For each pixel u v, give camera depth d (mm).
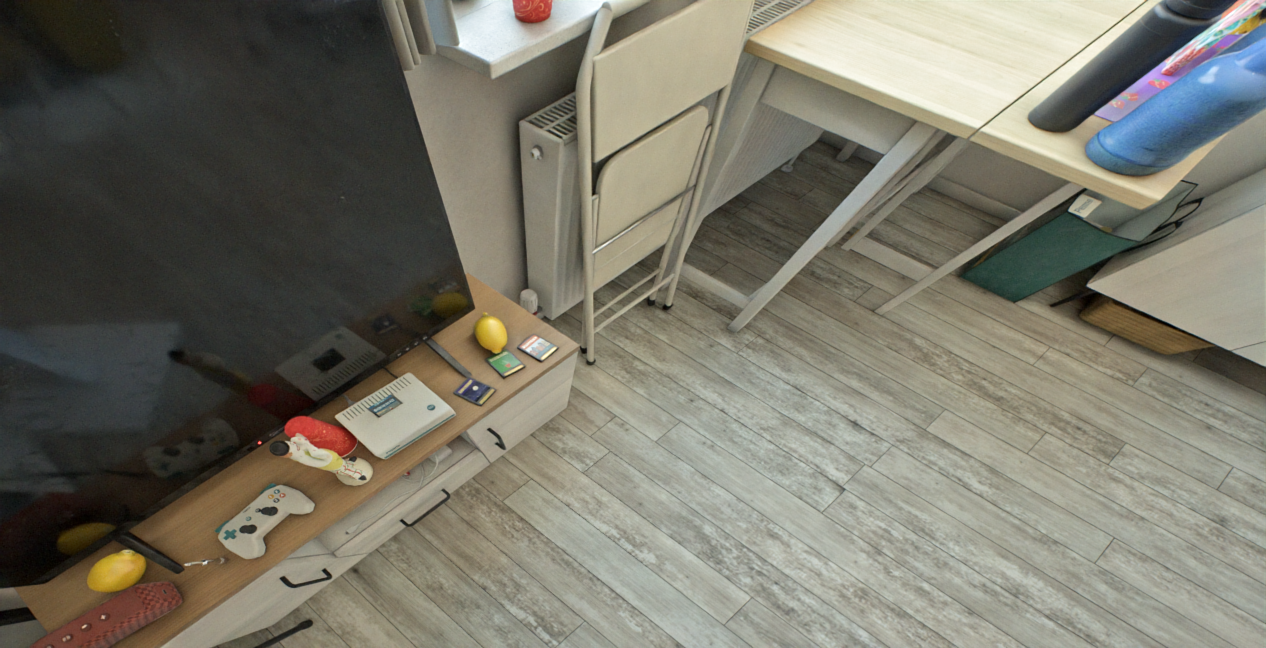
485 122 647
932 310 1356
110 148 272
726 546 1102
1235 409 1216
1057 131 597
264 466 686
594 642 1026
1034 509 1123
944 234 1468
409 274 550
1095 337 1310
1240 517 1107
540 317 1356
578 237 923
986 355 1293
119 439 461
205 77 275
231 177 330
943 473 1163
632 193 802
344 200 407
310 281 457
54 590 622
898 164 718
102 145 269
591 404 1256
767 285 1102
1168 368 1267
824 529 1113
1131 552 1080
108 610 548
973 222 1486
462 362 750
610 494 1157
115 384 406
